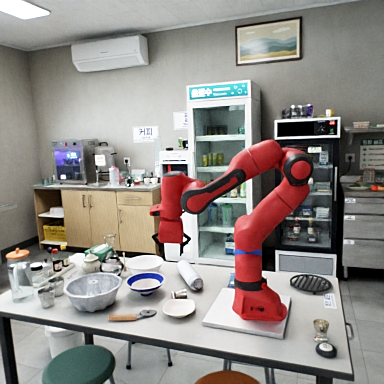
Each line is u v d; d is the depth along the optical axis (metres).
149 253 4.207
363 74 3.524
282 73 3.782
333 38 3.561
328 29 3.563
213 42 3.978
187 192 1.262
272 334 1.282
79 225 4.404
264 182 4.045
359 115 3.597
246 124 3.307
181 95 4.212
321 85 3.671
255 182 3.587
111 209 4.200
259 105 3.780
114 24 3.937
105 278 1.683
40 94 4.912
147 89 4.349
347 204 3.248
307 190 1.310
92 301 1.472
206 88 3.381
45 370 1.596
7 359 1.672
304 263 3.457
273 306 1.372
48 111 4.914
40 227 4.705
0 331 1.656
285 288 1.667
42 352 2.497
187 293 1.662
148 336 1.327
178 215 1.375
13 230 4.675
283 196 1.315
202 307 1.525
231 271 1.893
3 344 1.664
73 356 1.685
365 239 3.254
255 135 3.546
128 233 4.174
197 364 2.294
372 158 3.619
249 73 3.900
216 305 1.501
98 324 1.427
